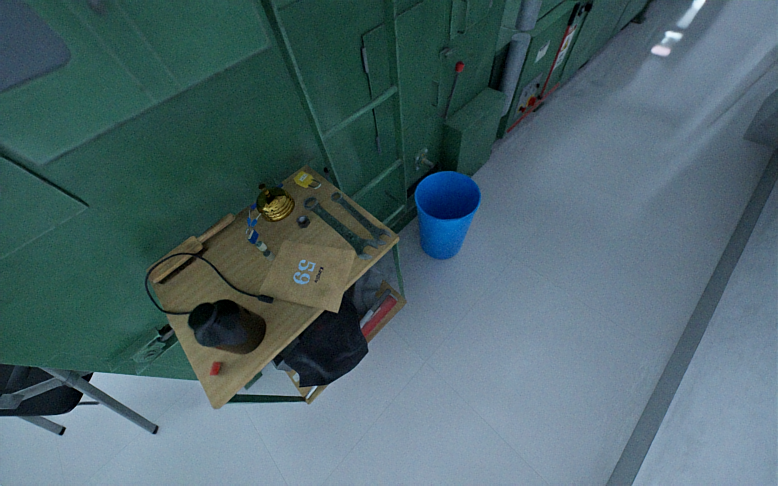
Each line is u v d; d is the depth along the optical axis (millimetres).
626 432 1126
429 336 1413
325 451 1212
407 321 1466
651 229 1575
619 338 1306
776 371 810
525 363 1298
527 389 1243
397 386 1311
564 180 1829
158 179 627
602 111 2132
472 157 1585
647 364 1239
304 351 927
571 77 2402
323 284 612
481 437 1173
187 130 612
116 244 643
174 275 676
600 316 1367
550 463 1104
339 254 648
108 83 339
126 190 596
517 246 1619
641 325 1324
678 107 2057
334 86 813
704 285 1385
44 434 1386
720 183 1678
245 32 407
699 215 1585
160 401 1403
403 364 1359
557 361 1287
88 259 620
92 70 323
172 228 714
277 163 826
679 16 2707
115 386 1469
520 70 1437
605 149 1928
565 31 1589
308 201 749
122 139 542
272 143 777
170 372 1017
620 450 1099
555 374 1261
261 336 558
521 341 1350
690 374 1081
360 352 1020
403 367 1351
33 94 303
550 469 1094
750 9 2624
